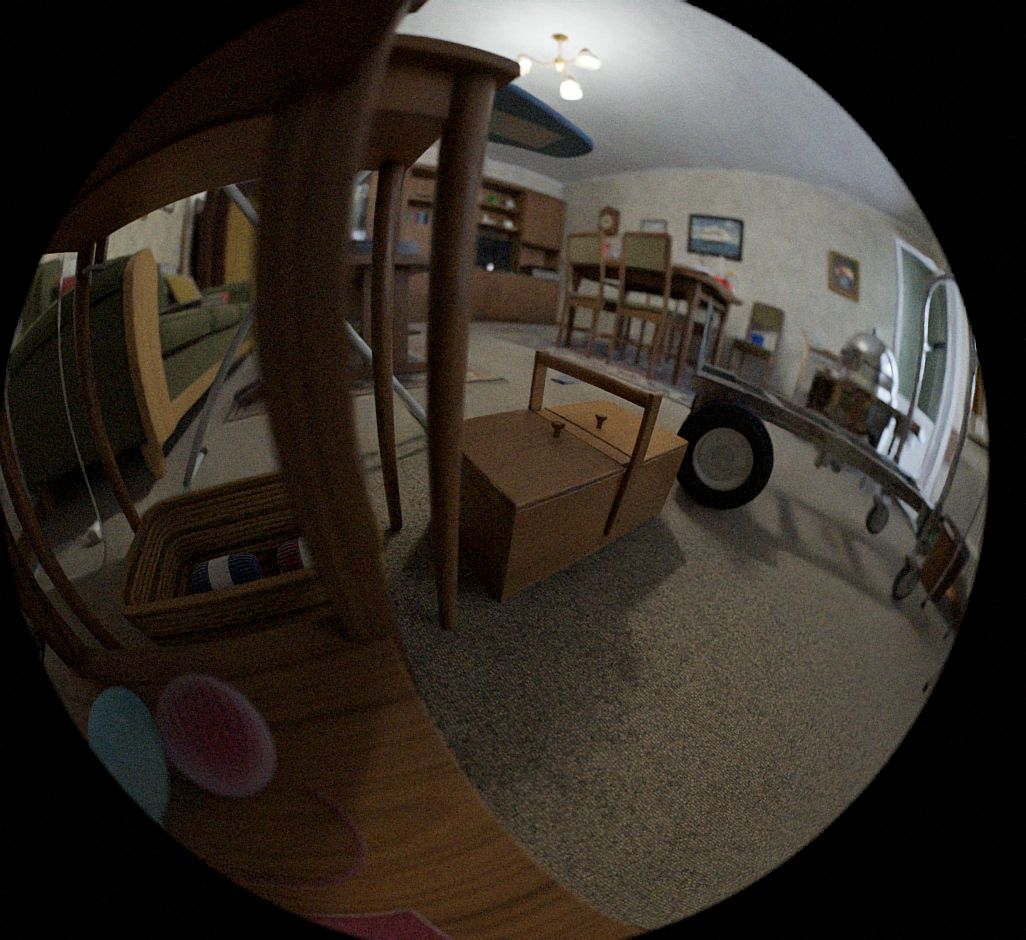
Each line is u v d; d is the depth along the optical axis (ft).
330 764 0.310
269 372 0.282
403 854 0.175
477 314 12.359
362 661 0.526
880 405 2.019
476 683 0.958
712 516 1.940
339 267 0.271
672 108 3.379
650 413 1.161
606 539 1.568
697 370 1.855
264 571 1.203
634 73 2.423
